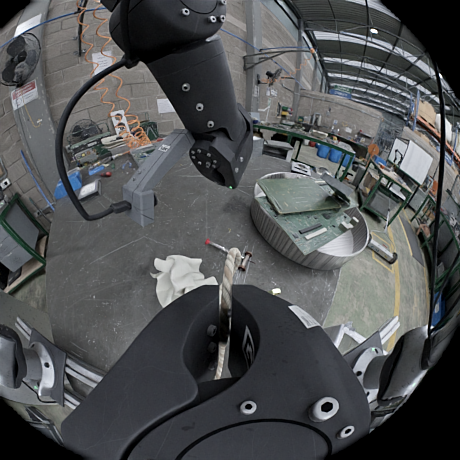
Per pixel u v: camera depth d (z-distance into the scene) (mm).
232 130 129
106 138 997
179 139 131
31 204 968
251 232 344
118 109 1283
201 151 147
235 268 219
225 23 1108
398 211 941
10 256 555
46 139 761
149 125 1230
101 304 206
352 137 3287
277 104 3597
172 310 51
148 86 1338
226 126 121
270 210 284
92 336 154
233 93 99
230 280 95
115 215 414
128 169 718
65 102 794
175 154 133
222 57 65
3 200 552
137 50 55
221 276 261
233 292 73
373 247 988
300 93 4062
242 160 168
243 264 265
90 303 203
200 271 271
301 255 244
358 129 3079
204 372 50
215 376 123
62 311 173
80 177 672
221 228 359
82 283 234
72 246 313
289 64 2847
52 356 75
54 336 124
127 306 211
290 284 233
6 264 508
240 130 144
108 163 866
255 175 586
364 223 252
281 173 458
